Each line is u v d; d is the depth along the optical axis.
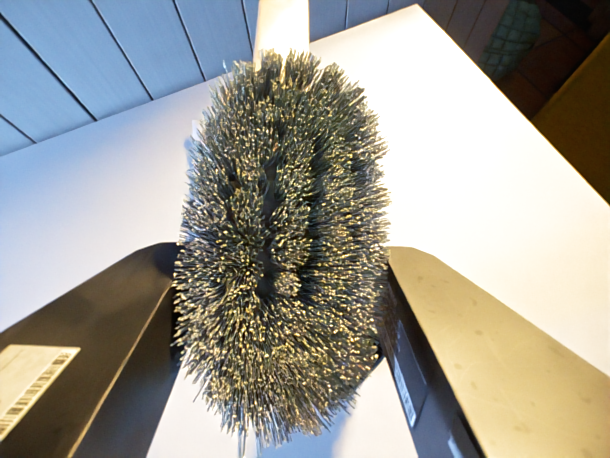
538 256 0.323
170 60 0.525
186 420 0.276
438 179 0.358
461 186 0.354
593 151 0.943
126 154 0.381
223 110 0.084
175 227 0.344
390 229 0.337
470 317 0.071
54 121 0.517
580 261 0.320
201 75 0.574
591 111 0.876
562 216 0.338
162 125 0.396
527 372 0.058
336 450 0.265
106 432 0.051
